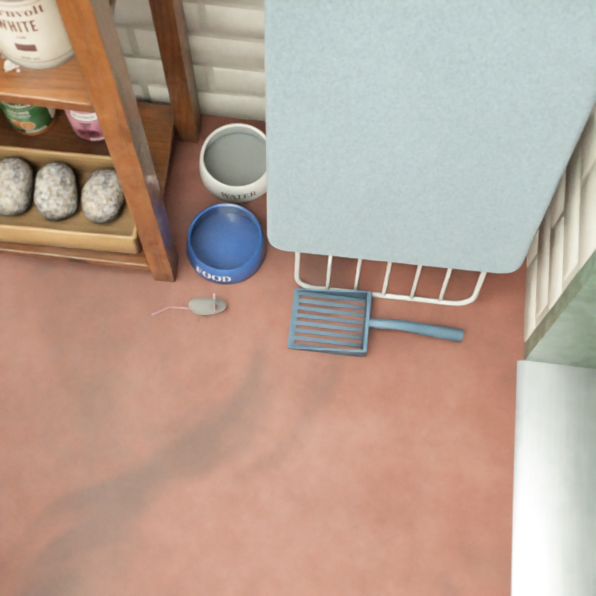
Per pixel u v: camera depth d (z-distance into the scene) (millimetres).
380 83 1100
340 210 1327
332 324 1544
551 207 1454
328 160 1233
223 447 1476
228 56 1500
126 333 1537
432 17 1008
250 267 1543
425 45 1042
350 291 1538
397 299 1557
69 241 1493
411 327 1508
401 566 1419
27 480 1458
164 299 1557
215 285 1566
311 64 1086
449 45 1039
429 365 1522
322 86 1115
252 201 1618
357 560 1421
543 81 1071
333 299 1559
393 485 1458
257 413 1494
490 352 1530
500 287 1568
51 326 1541
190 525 1436
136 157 1181
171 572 1414
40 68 1093
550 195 1248
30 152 1514
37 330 1538
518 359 1527
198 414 1493
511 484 1460
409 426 1489
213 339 1535
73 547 1426
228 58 1505
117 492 1452
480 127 1147
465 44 1035
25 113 1522
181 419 1490
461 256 1394
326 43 1056
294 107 1152
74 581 1410
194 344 1532
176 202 1616
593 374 1514
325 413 1495
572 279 1284
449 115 1134
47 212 1498
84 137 1565
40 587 1407
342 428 1487
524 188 1239
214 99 1618
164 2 1312
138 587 1407
